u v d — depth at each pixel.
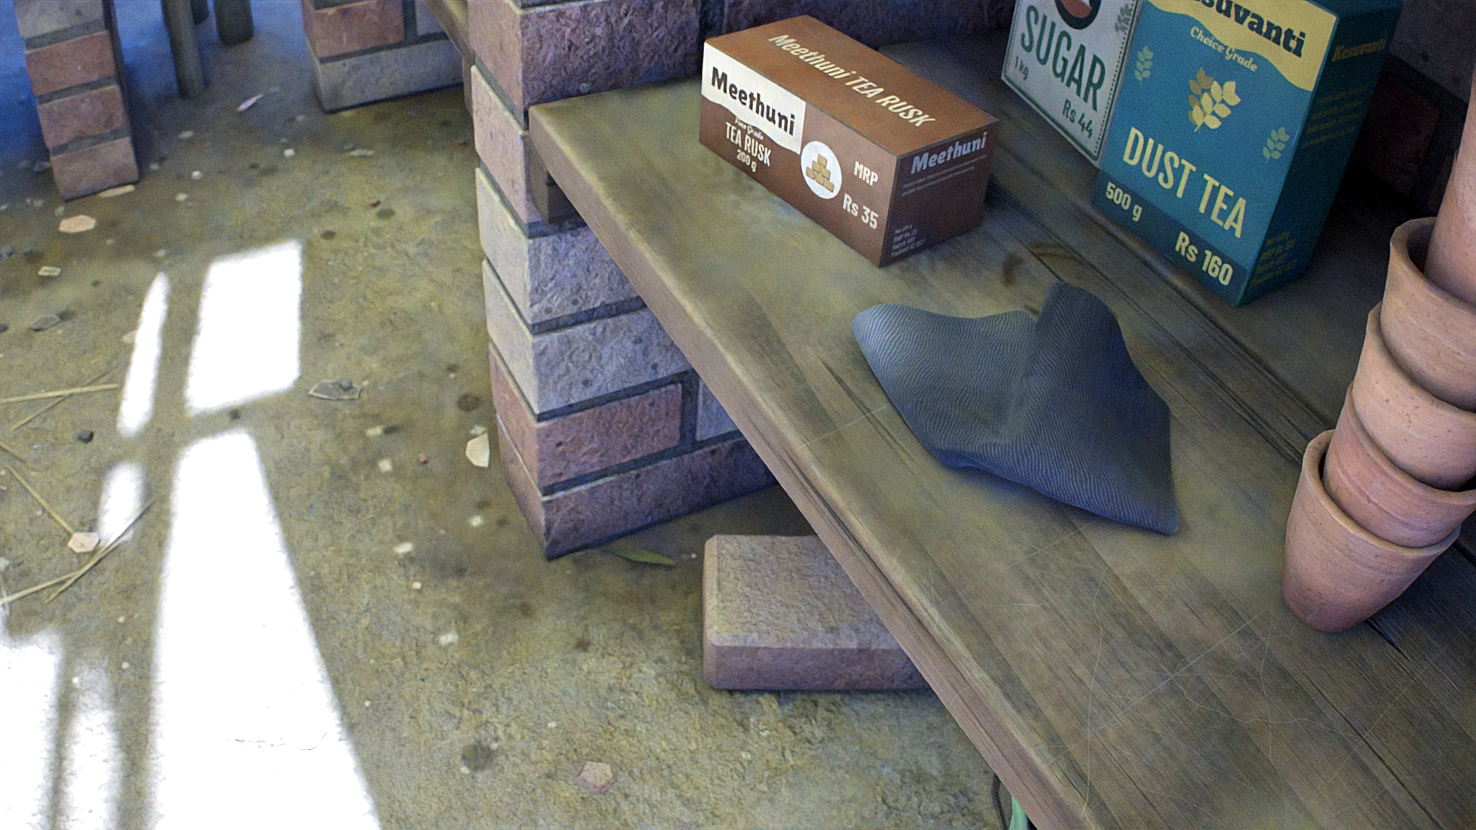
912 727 0.887
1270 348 0.571
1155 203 0.616
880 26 0.786
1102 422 0.477
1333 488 0.398
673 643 0.932
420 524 1.002
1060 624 0.433
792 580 0.897
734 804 0.829
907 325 0.523
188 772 0.801
